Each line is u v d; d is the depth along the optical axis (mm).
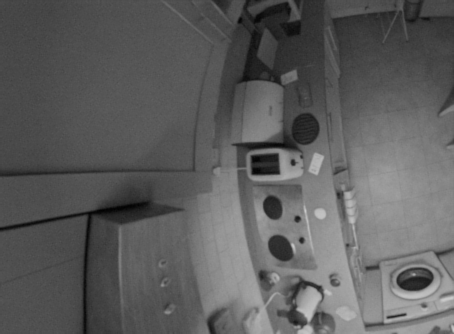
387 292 885
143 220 101
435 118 1854
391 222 1526
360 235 1482
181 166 270
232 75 846
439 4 2089
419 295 772
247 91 790
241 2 568
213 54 431
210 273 352
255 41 1107
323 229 747
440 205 1568
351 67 2048
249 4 898
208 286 314
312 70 1020
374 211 1565
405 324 547
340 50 2127
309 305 482
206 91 398
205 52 397
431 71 2031
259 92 813
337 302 595
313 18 1160
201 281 300
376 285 1003
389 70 2033
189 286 119
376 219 1538
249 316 379
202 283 299
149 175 176
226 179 668
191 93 340
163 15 223
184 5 279
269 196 777
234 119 738
